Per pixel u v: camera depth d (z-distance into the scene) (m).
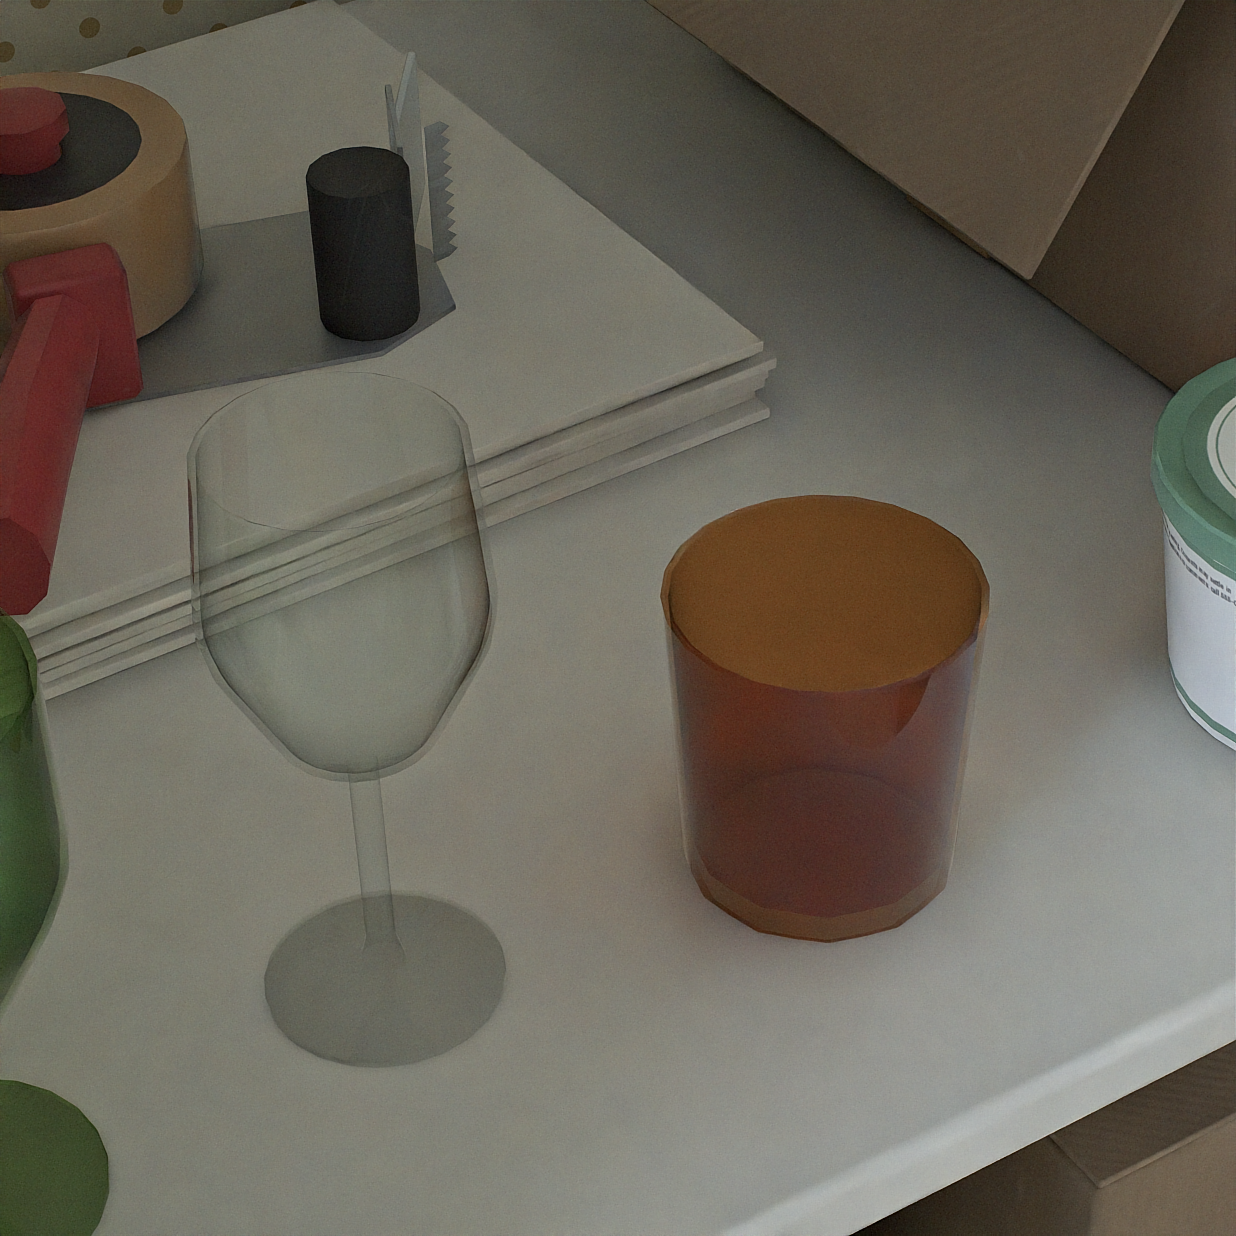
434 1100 0.724
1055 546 0.893
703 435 0.938
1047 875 0.781
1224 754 0.817
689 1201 0.697
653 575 0.887
